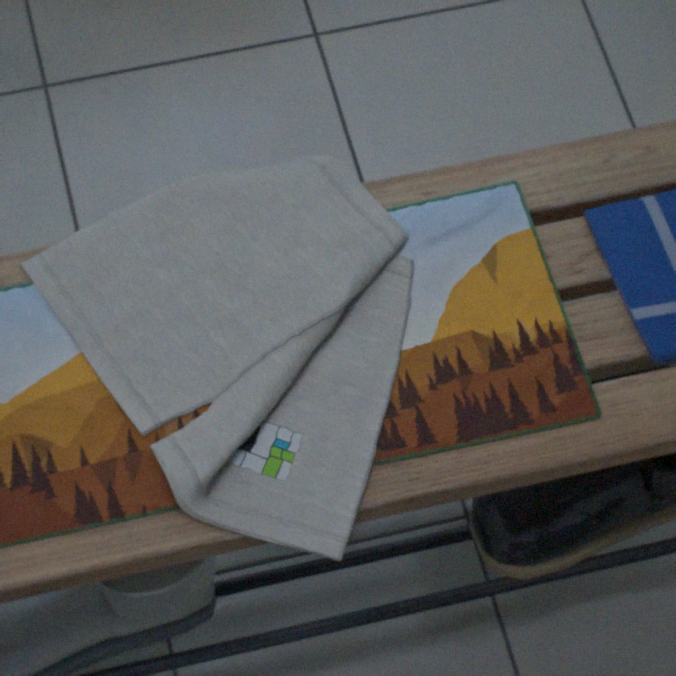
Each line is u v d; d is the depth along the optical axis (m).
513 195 1.699
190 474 1.535
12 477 1.557
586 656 1.963
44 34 2.359
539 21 2.378
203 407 1.590
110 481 1.556
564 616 1.985
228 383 1.589
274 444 1.569
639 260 1.657
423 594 1.996
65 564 1.520
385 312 1.633
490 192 1.701
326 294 1.621
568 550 1.817
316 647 1.965
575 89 2.326
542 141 2.286
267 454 1.565
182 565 1.777
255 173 1.709
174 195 1.692
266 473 1.556
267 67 2.337
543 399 1.597
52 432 1.577
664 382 1.608
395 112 2.306
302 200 1.688
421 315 1.637
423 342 1.623
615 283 1.653
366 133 2.290
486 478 1.562
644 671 1.956
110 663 1.954
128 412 1.583
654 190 1.713
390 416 1.588
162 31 2.363
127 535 1.533
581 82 2.331
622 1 2.395
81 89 2.318
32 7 2.380
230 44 2.354
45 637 1.737
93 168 2.260
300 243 1.659
